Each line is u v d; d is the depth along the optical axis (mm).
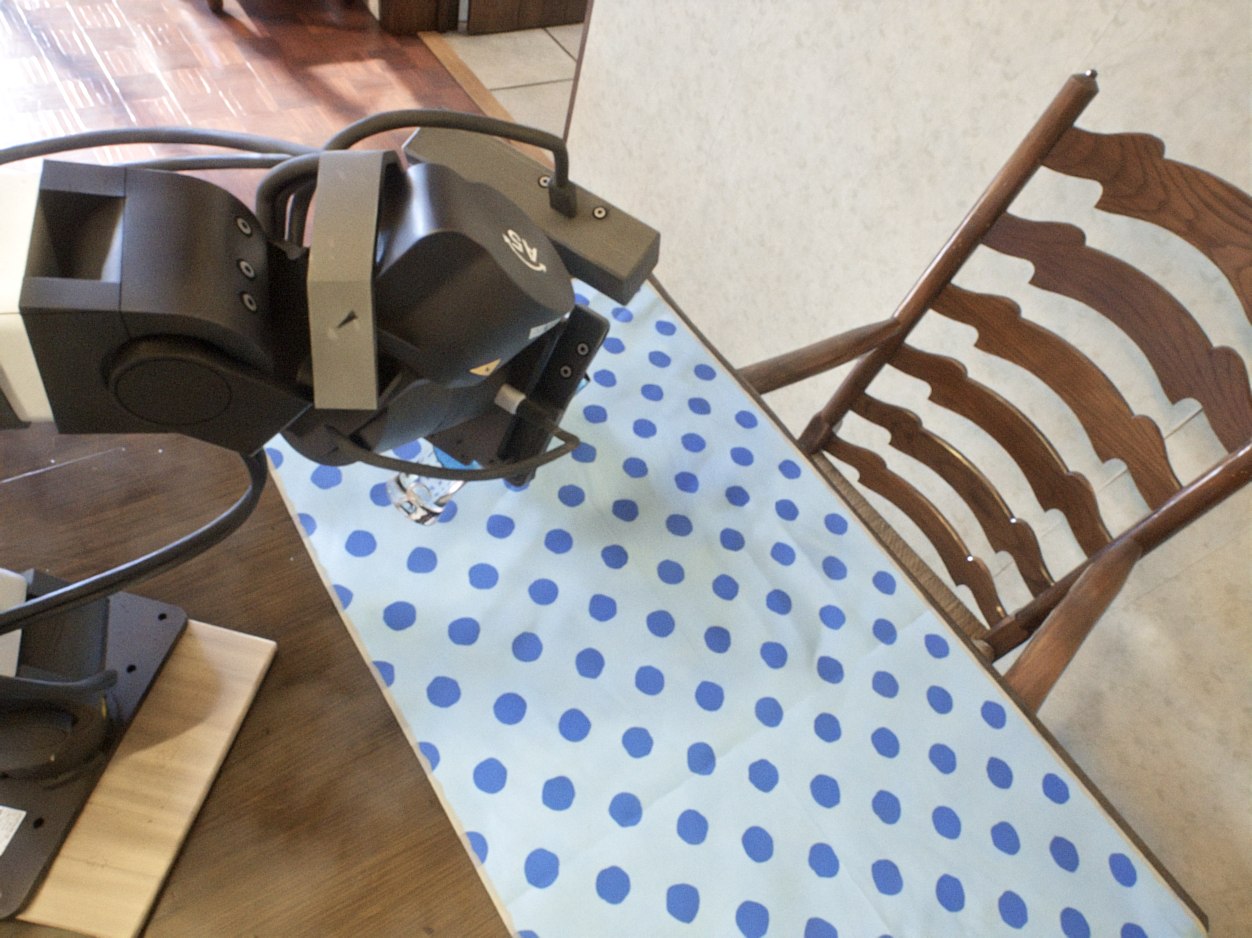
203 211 266
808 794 629
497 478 345
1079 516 1010
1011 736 702
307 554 647
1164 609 1115
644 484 766
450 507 702
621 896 556
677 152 1639
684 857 580
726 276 1640
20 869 470
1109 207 891
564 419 789
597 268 359
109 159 1912
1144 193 864
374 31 2499
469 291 275
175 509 642
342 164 272
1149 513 938
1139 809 1251
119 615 565
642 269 366
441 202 265
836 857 606
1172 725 1161
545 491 735
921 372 1110
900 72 1178
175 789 520
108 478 644
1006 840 646
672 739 629
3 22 2108
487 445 411
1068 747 1323
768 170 1452
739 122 1472
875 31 1190
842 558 771
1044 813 667
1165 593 1106
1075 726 1299
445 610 646
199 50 2236
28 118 1927
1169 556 1085
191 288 245
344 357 271
